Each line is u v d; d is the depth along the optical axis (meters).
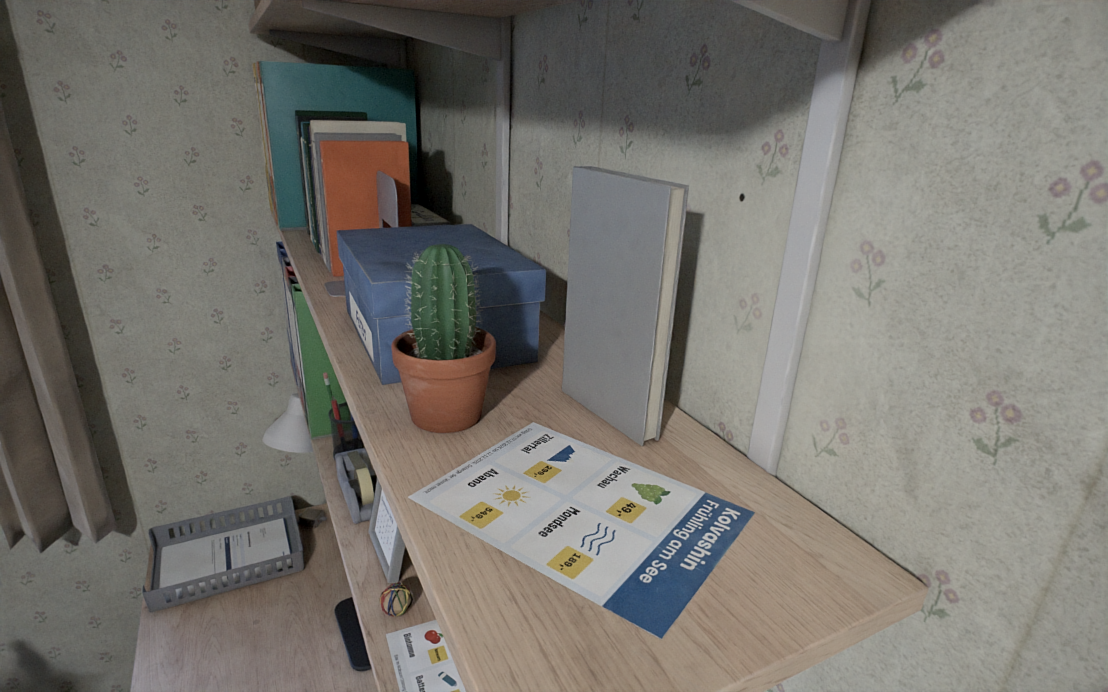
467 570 0.391
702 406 0.606
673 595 0.379
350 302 0.780
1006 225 0.342
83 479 1.415
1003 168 0.340
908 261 0.397
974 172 0.354
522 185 0.910
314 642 1.373
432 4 0.755
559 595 0.375
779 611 0.371
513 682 0.318
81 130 1.306
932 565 0.409
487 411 0.588
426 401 0.528
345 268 0.753
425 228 0.820
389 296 0.594
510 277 0.643
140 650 1.329
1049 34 0.312
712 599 0.378
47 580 1.591
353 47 1.307
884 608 0.377
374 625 0.838
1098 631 0.328
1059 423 0.332
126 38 1.287
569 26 0.731
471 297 0.528
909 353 0.405
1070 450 0.329
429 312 0.513
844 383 0.454
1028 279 0.336
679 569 0.401
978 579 0.383
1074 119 0.308
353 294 0.743
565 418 0.582
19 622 1.595
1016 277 0.341
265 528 1.704
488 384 0.642
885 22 0.388
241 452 1.708
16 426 1.346
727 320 0.557
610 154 0.691
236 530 1.689
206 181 1.444
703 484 0.492
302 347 1.193
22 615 1.592
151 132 1.363
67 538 1.578
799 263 0.457
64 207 1.338
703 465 0.518
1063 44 0.307
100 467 1.555
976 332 0.365
